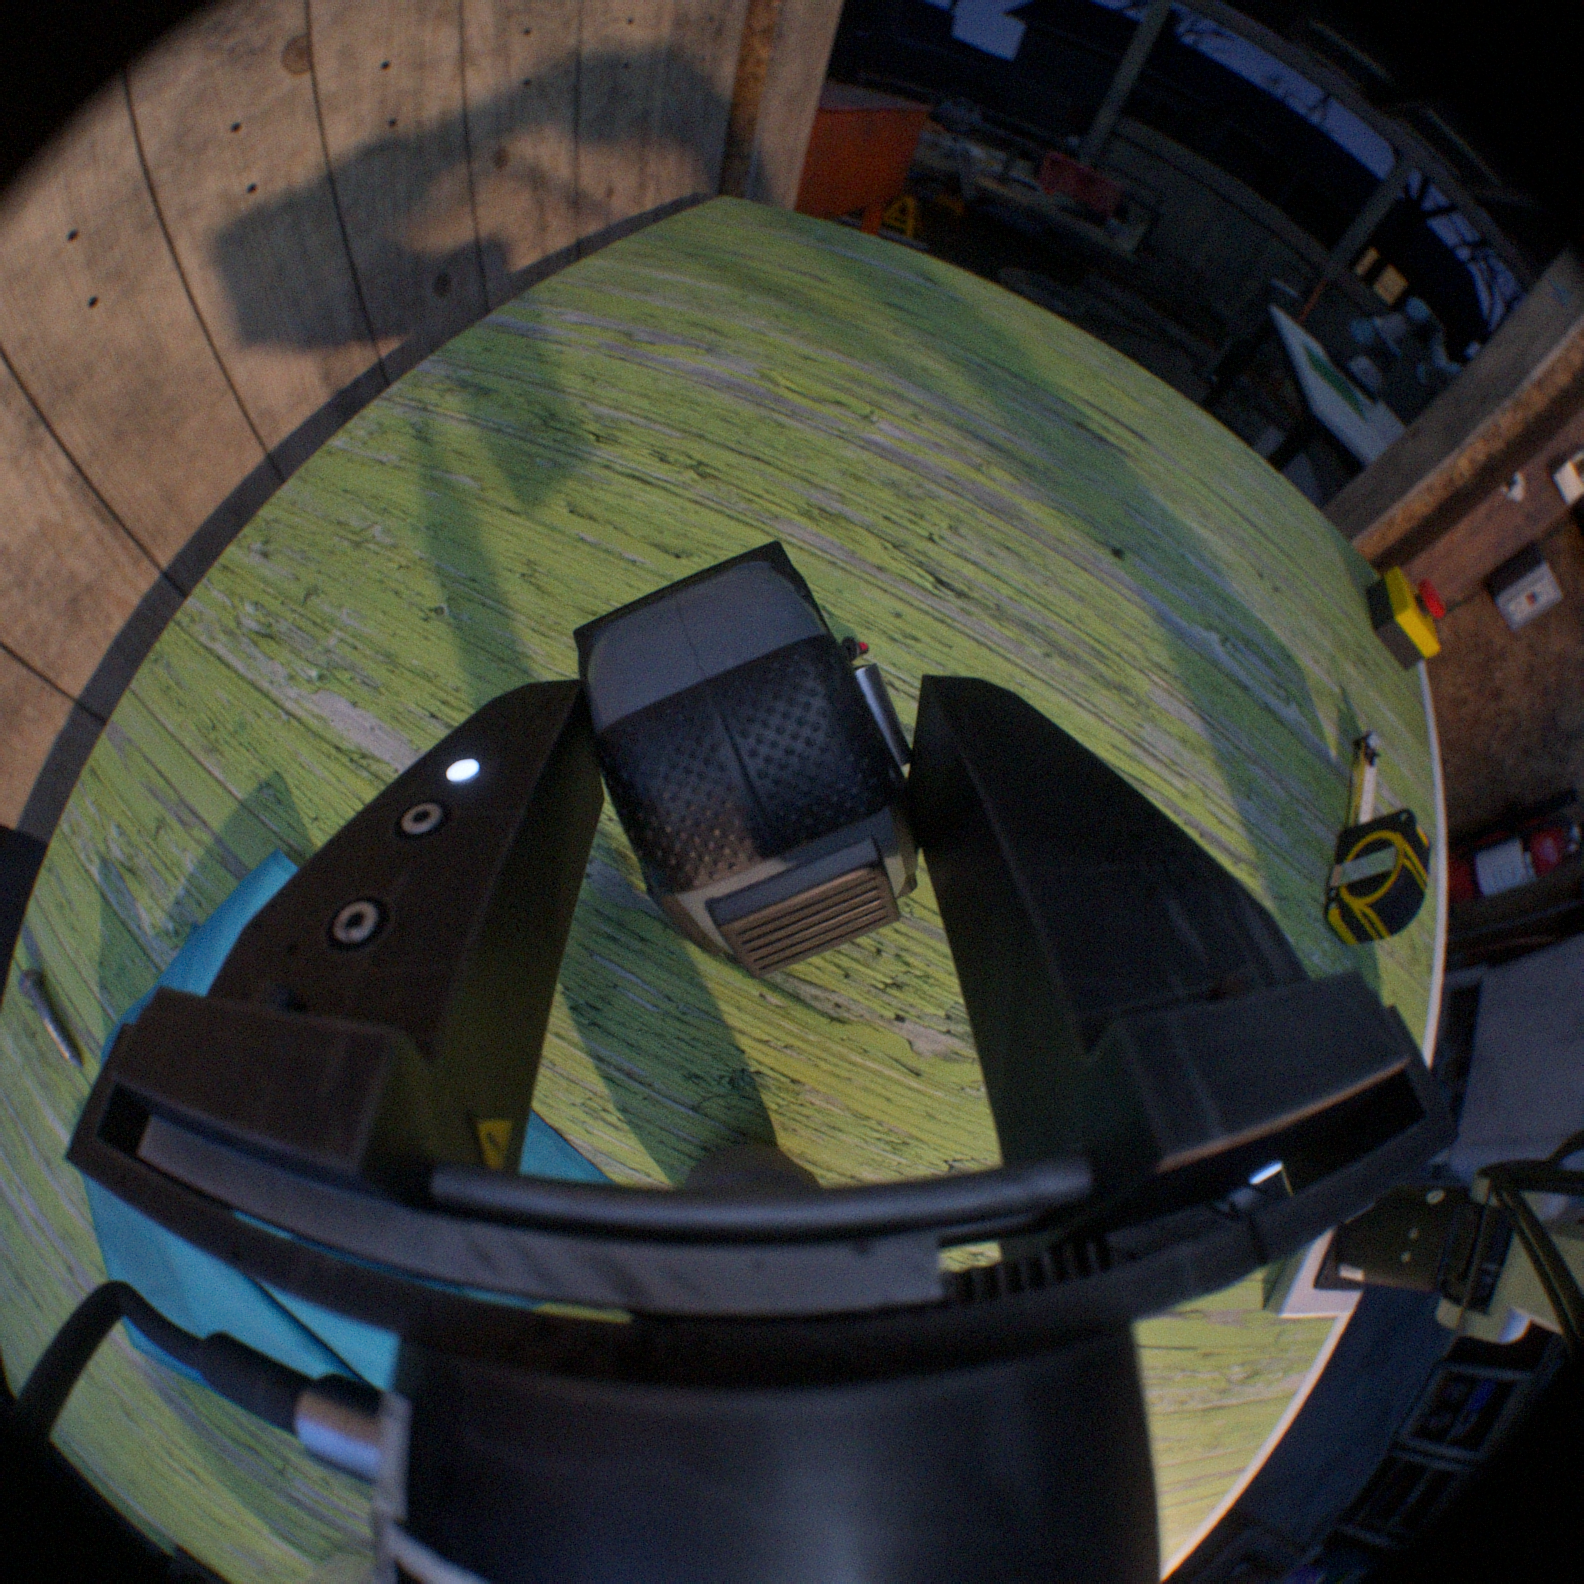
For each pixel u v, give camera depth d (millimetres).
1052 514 335
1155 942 57
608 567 278
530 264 438
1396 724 361
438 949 56
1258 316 2069
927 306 404
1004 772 81
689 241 399
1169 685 309
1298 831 298
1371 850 263
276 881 197
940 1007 240
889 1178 217
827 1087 225
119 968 182
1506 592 338
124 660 309
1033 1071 57
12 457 117
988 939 73
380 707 243
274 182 159
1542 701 386
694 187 507
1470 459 298
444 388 307
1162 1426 176
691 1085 219
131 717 218
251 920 58
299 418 351
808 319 369
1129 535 344
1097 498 350
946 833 92
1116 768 286
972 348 389
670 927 235
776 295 377
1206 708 310
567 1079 213
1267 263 1723
